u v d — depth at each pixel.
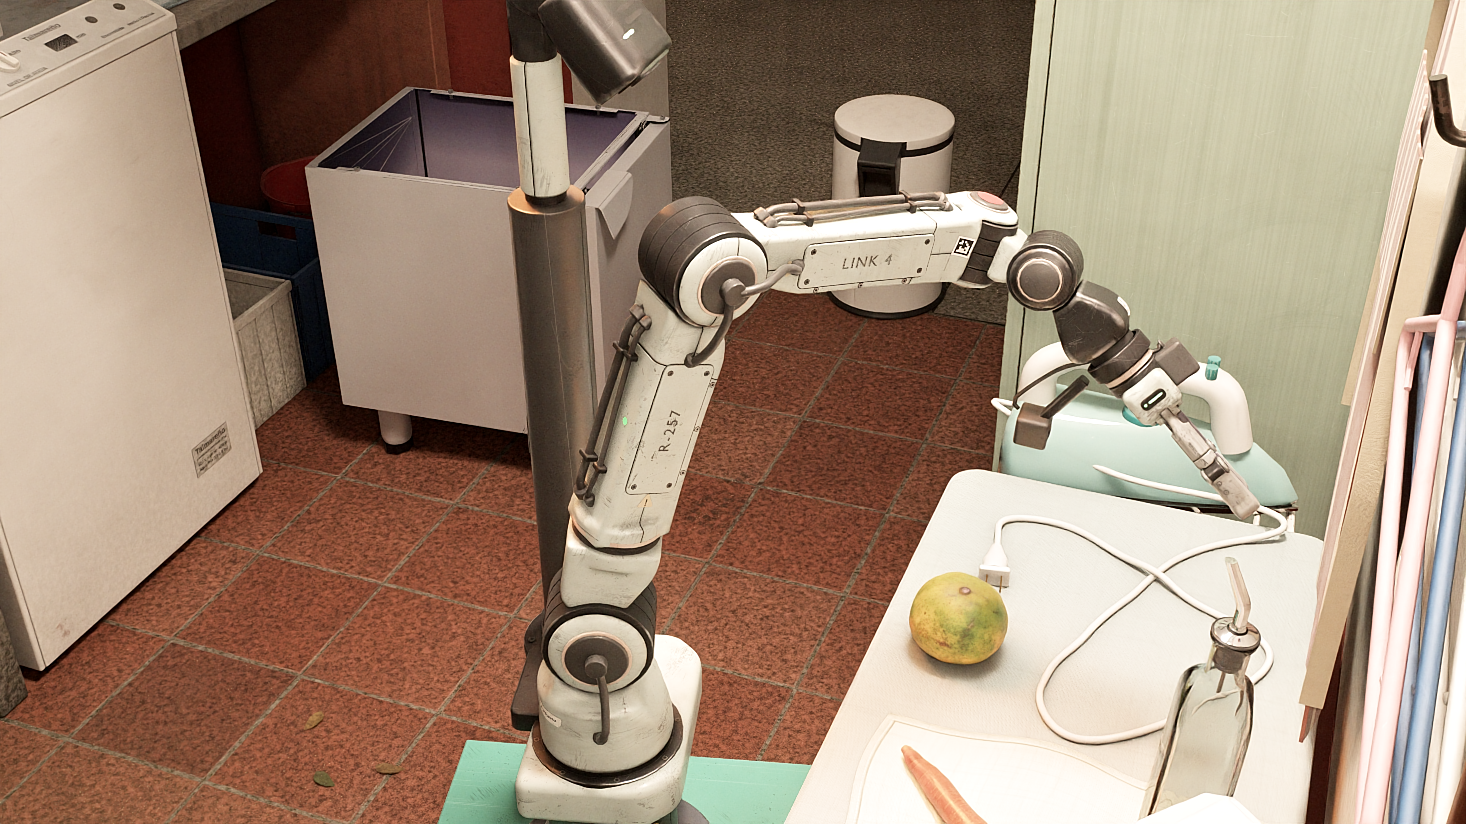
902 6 5.451
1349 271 1.520
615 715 1.151
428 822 2.386
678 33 5.249
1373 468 1.016
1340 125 1.455
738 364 3.483
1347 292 1.531
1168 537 1.488
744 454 3.192
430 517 3.026
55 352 2.516
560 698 1.159
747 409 3.331
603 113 3.074
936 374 3.442
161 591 2.849
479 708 2.589
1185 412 1.657
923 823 1.196
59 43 2.451
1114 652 1.355
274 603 2.818
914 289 3.613
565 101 3.668
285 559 2.925
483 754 1.462
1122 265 1.601
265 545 2.961
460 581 2.865
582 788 1.176
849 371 3.455
